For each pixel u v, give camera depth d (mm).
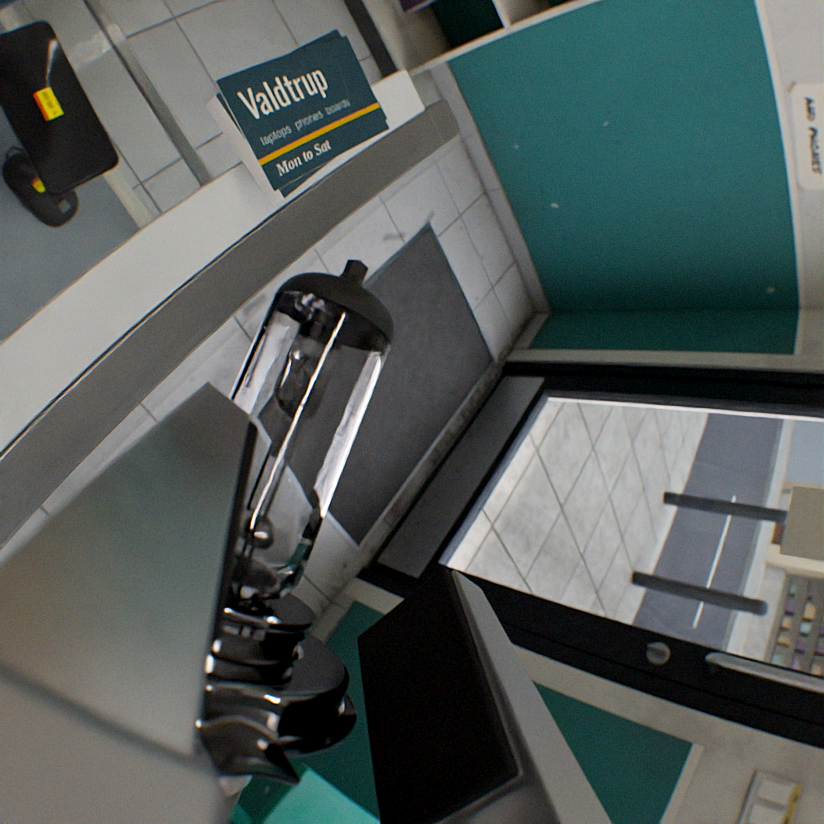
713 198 1401
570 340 1917
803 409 1246
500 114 1598
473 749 50
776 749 733
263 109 207
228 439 51
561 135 1539
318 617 1461
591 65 1319
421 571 1465
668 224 1552
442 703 58
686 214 1490
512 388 1900
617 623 1090
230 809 57
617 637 1066
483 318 1899
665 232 1578
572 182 1642
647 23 1147
